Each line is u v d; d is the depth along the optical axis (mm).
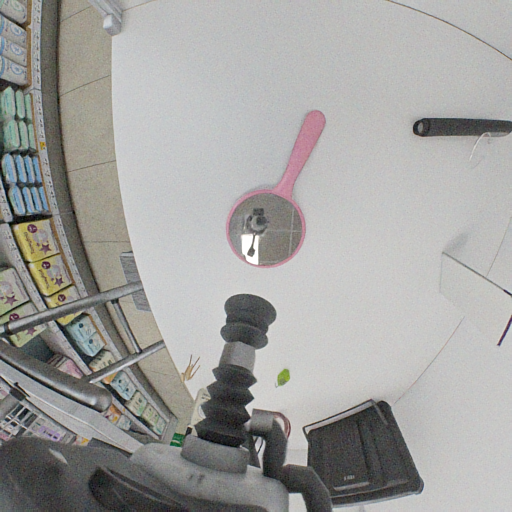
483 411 193
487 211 194
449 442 238
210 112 171
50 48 446
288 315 287
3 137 446
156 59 139
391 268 247
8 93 362
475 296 166
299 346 320
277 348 323
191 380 395
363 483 257
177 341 328
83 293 1060
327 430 489
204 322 301
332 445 414
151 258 252
